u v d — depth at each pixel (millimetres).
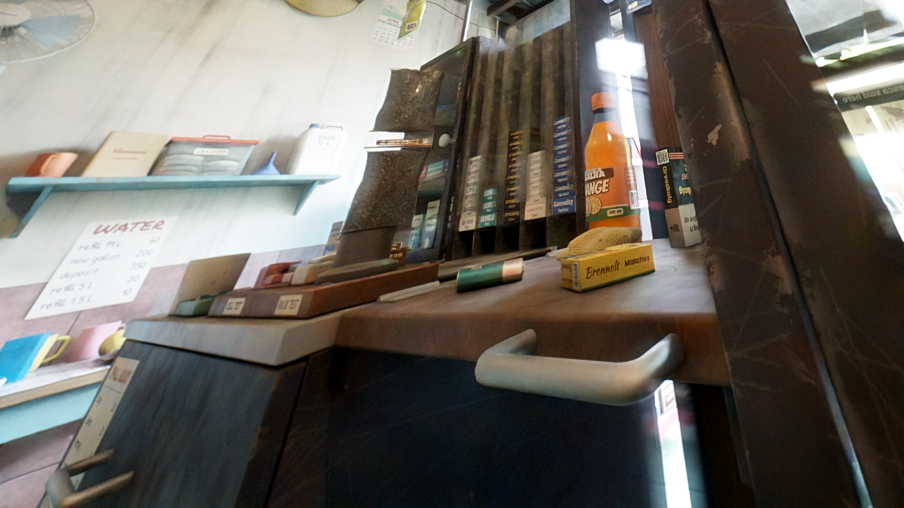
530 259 408
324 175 1656
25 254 1114
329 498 212
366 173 518
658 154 341
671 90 133
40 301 1102
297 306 255
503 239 700
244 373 241
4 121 1174
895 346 77
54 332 1103
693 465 420
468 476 270
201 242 1402
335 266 289
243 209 1528
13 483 977
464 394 289
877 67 446
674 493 1225
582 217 485
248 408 219
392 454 241
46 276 1127
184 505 216
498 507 277
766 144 109
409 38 2488
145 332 409
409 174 542
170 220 1361
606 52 724
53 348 1092
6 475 974
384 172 525
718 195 108
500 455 292
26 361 941
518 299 195
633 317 134
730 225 102
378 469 233
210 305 378
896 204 6776
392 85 608
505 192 605
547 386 112
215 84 1612
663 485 411
